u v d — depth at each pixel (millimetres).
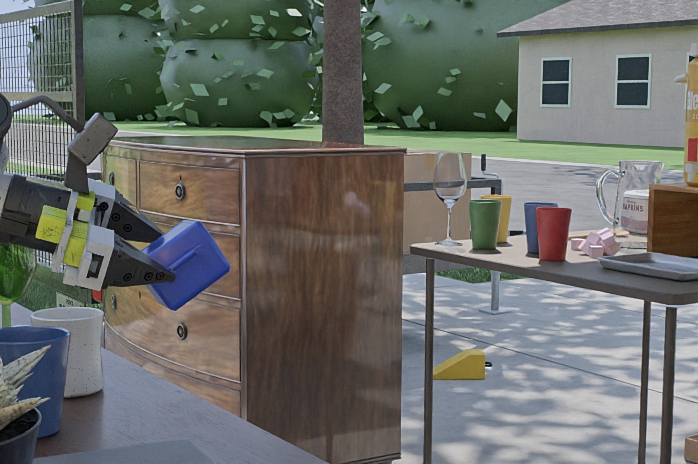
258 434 1163
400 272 3091
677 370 4628
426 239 4857
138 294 3276
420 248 2795
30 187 984
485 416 3938
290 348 2937
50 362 1130
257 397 2902
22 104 977
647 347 3280
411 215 4798
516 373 4559
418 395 4211
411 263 4704
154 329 3194
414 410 4008
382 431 3115
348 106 8937
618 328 5470
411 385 4357
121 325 3434
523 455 3510
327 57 8944
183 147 2983
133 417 1222
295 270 2920
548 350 4981
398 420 3140
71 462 1070
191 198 2983
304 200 2913
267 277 2880
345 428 3051
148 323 3225
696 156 2416
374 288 3052
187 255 1003
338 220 2972
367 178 3004
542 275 2431
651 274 2344
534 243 2688
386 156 3028
